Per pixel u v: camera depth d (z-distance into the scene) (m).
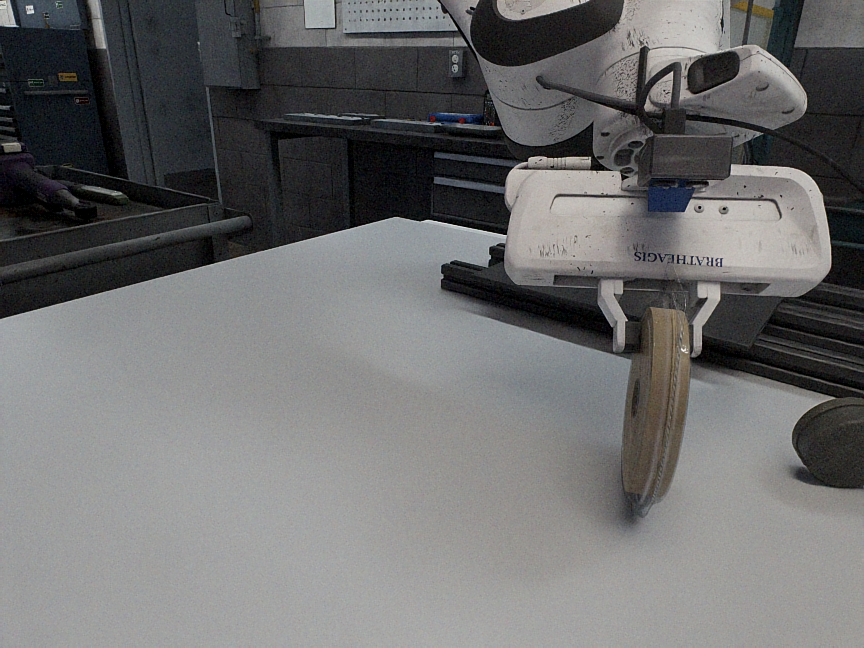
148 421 0.456
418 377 0.530
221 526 0.354
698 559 0.337
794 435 0.406
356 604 0.304
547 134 0.503
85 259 0.912
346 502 0.376
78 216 1.125
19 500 0.370
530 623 0.296
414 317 0.657
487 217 2.174
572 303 0.612
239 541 0.343
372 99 3.039
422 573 0.324
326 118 2.569
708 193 0.386
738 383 0.531
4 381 0.507
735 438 0.451
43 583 0.311
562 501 0.381
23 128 4.137
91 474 0.395
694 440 0.447
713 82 0.353
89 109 4.450
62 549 0.334
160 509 0.366
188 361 0.549
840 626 0.297
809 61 1.940
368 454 0.423
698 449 0.437
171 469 0.402
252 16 3.331
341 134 2.415
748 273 0.370
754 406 0.495
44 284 0.987
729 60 0.348
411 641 0.285
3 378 0.512
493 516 0.367
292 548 0.339
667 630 0.293
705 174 0.320
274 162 2.778
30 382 0.507
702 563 0.334
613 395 0.507
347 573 0.323
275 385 0.511
